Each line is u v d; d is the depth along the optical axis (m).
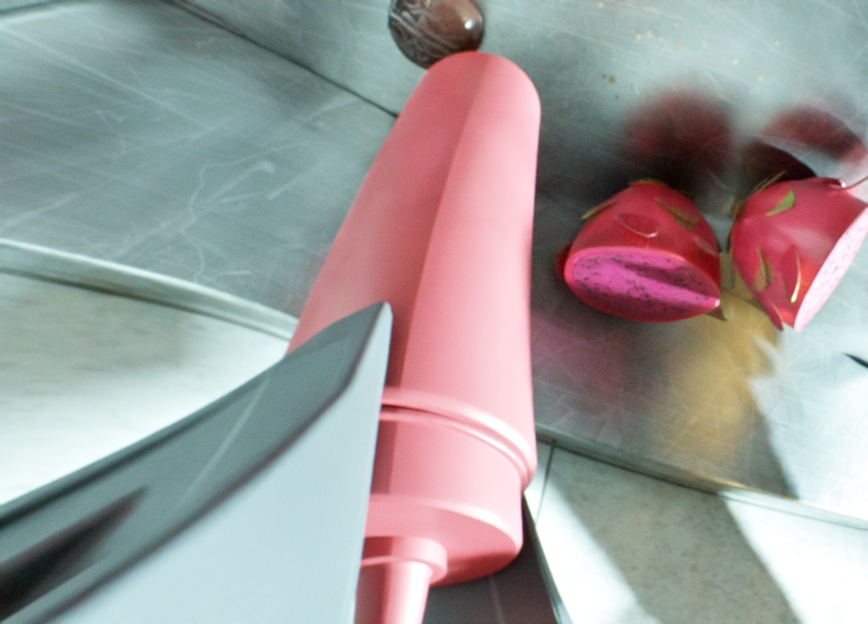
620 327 0.337
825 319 0.439
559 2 0.225
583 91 0.270
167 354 0.190
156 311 0.193
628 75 0.261
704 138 0.294
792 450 0.389
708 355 0.376
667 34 0.240
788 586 0.365
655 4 0.227
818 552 0.399
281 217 0.215
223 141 0.211
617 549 0.297
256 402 0.056
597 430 0.294
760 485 0.355
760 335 0.419
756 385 0.394
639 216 0.267
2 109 0.178
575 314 0.318
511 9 0.227
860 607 0.400
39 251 0.167
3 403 0.167
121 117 0.194
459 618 0.086
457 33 0.222
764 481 0.359
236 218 0.203
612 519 0.305
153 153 0.194
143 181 0.189
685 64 0.255
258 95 0.229
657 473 0.340
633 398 0.320
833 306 0.423
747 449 0.362
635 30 0.239
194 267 0.187
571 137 0.297
